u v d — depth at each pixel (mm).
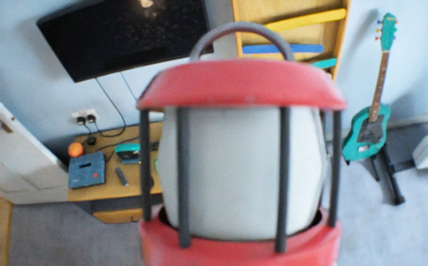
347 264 1539
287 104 150
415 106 1751
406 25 1137
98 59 1098
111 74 1293
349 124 1865
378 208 1678
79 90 1351
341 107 173
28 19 953
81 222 1939
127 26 987
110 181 1444
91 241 1856
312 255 159
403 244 1512
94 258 1788
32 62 1145
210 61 165
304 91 153
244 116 169
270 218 171
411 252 1469
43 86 1286
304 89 154
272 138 168
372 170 1820
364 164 1854
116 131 1600
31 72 1194
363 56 1323
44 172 1649
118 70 1166
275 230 158
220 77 155
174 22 1000
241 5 1039
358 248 1575
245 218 170
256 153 165
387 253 1512
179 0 924
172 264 165
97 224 1918
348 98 1615
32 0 886
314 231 178
